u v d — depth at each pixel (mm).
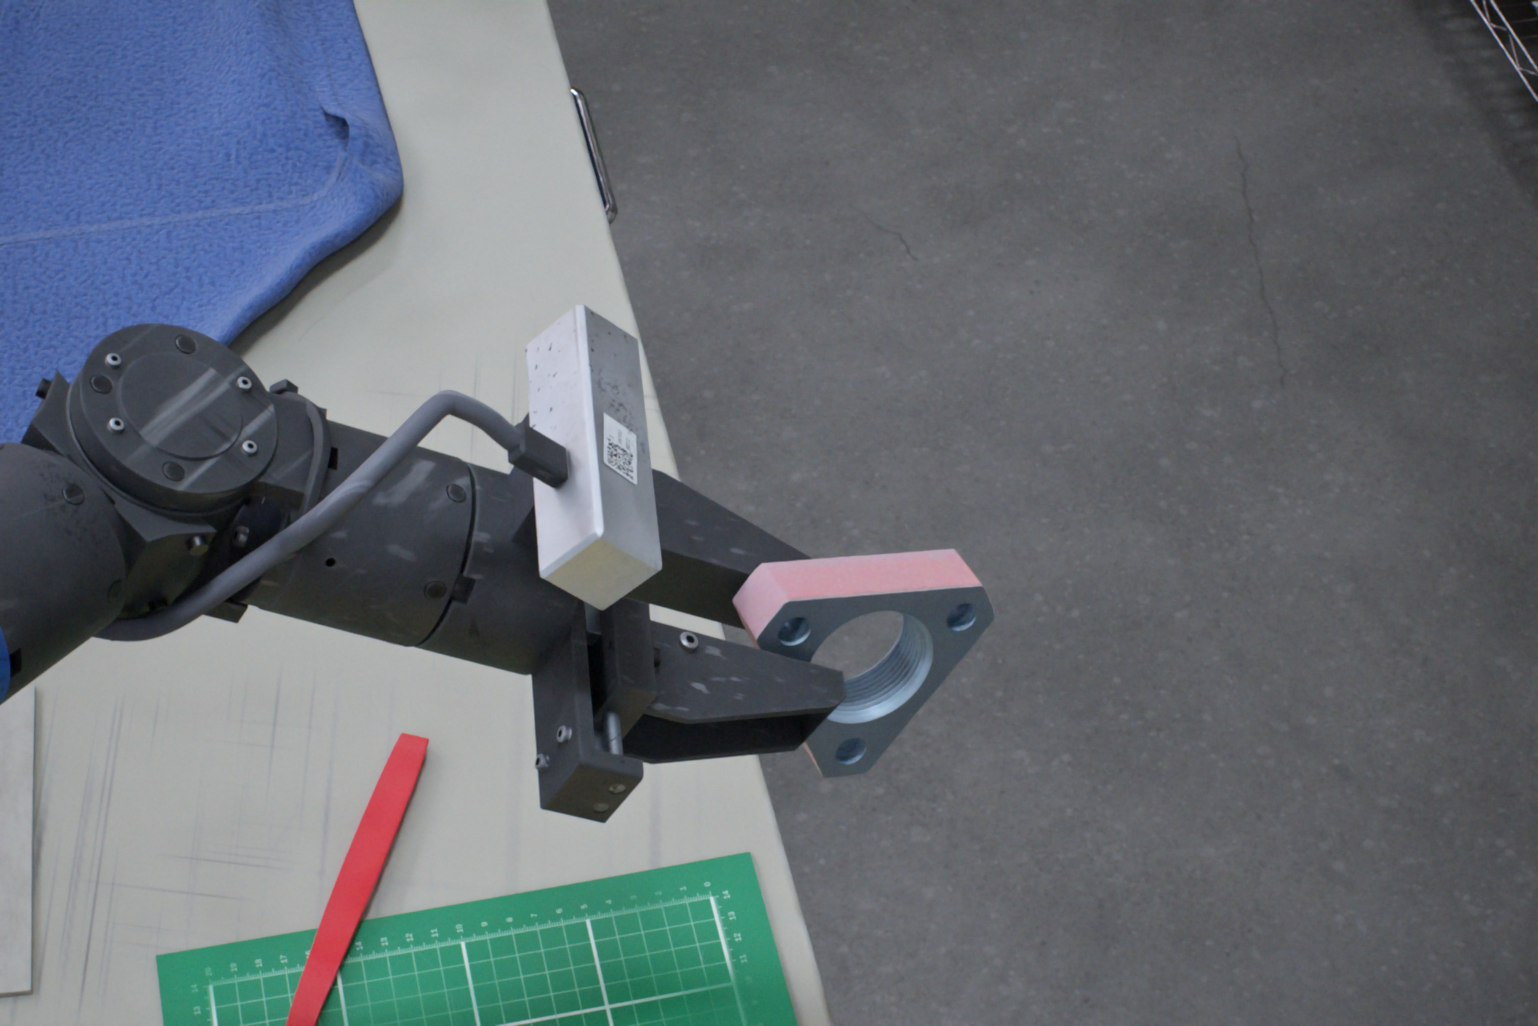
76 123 1266
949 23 2683
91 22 1316
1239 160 2555
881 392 2332
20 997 947
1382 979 1943
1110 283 2433
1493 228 2503
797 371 2346
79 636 643
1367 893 1994
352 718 1036
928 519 2235
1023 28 2681
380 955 962
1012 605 2175
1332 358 2377
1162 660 2141
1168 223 2491
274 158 1247
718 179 2513
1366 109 2615
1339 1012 1923
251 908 976
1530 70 2670
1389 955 1957
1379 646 2156
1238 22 2702
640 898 982
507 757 1026
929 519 2235
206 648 1057
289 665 1053
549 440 684
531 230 1225
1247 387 2349
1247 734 2093
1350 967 1950
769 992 957
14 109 1271
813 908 1975
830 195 2502
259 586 689
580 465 682
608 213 1376
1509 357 2386
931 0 2708
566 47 2640
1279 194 2524
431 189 1243
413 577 698
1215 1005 1926
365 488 641
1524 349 2394
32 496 630
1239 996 1931
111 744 1024
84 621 641
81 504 638
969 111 2591
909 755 2071
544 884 988
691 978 960
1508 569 2215
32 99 1278
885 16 2687
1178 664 2138
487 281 1202
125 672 1048
